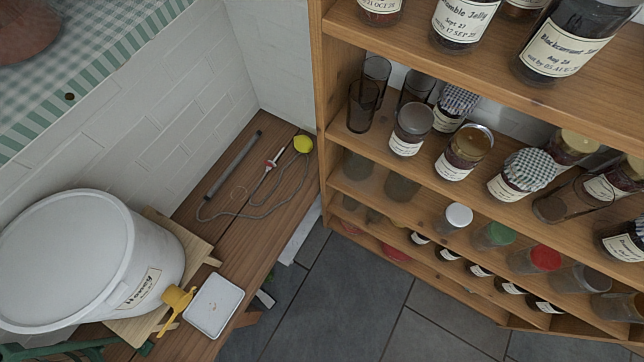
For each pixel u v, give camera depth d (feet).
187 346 2.727
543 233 1.821
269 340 4.191
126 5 1.138
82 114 1.935
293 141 3.638
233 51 2.912
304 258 4.655
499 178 1.744
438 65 1.187
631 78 1.143
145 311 2.249
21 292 1.654
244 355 4.113
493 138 2.017
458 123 1.948
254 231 3.170
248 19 2.538
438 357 4.088
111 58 1.066
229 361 4.085
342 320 4.285
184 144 2.916
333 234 4.811
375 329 4.234
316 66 1.583
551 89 1.125
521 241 2.717
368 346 4.147
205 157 3.310
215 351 2.712
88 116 1.974
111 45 1.051
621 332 2.411
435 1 1.339
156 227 2.218
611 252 1.692
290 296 4.424
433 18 1.157
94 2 1.146
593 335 2.701
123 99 2.138
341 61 1.779
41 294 1.648
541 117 1.142
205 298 2.886
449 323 4.261
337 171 3.026
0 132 0.900
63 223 1.816
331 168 2.953
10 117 0.923
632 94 1.112
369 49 1.301
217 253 3.075
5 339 2.217
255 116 3.797
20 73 0.997
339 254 4.677
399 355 4.100
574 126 1.103
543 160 1.602
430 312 4.322
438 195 2.909
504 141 2.096
